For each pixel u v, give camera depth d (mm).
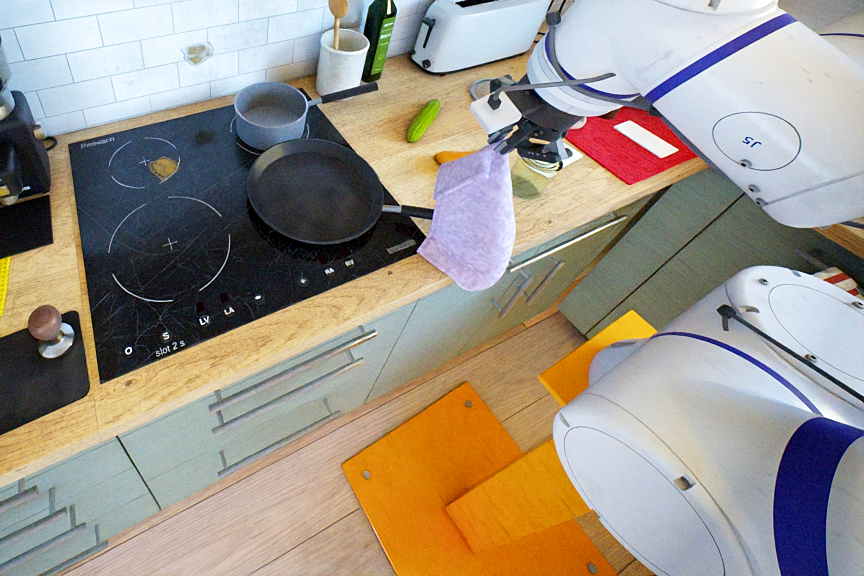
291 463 1270
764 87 300
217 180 897
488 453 1290
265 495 1214
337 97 986
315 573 1101
